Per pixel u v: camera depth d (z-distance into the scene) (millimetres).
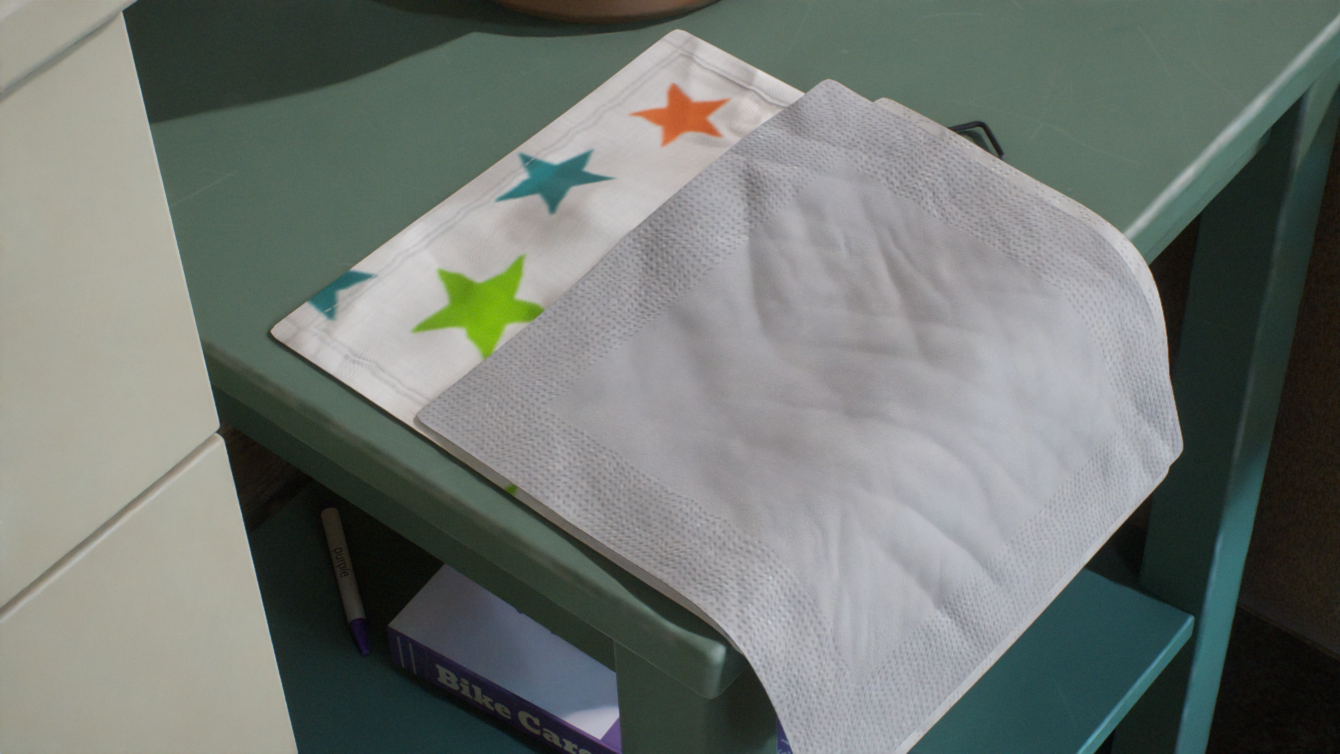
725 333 746
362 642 1125
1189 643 1145
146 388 587
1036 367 741
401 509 798
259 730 694
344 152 813
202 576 639
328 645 1133
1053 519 750
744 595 676
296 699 1112
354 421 730
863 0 861
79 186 538
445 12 863
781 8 859
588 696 1079
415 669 1116
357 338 752
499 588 786
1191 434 1058
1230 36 841
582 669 1089
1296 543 1161
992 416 729
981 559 726
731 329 747
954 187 783
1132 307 767
